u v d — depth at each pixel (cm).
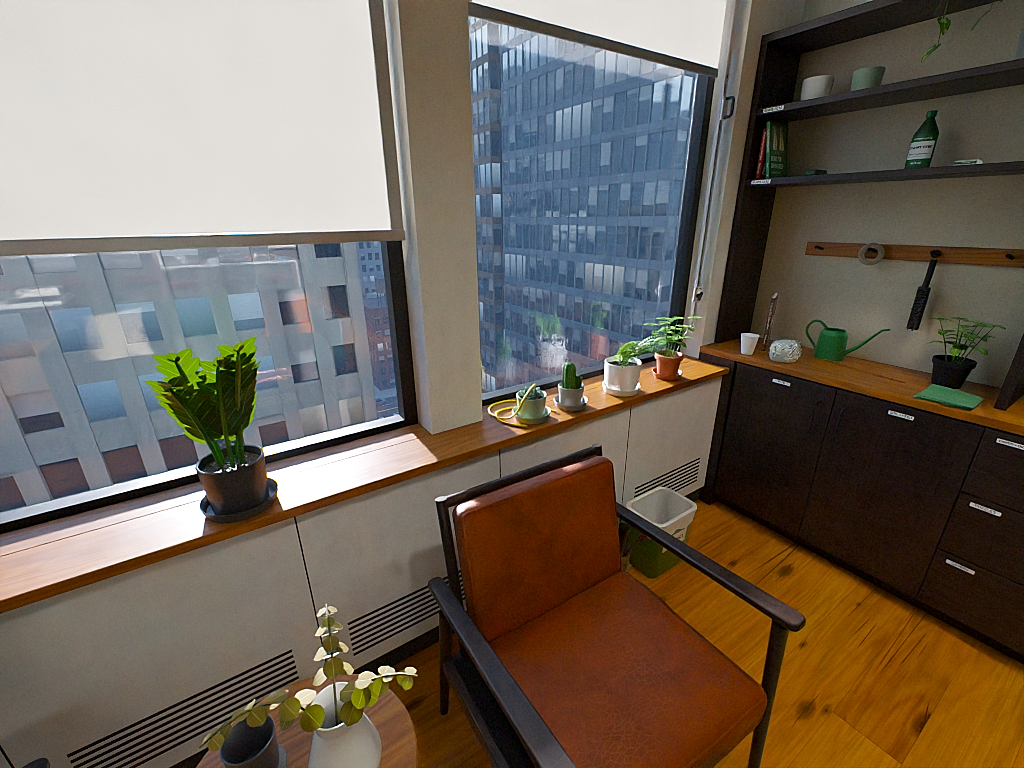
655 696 105.6
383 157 126.3
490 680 93.3
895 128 180.3
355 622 141.4
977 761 129.4
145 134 98.2
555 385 197.3
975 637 166.3
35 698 99.2
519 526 121.5
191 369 93.2
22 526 110.4
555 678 109.8
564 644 118.5
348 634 141.2
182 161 102.9
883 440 171.5
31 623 94.9
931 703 144.7
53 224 94.4
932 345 184.5
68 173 93.5
